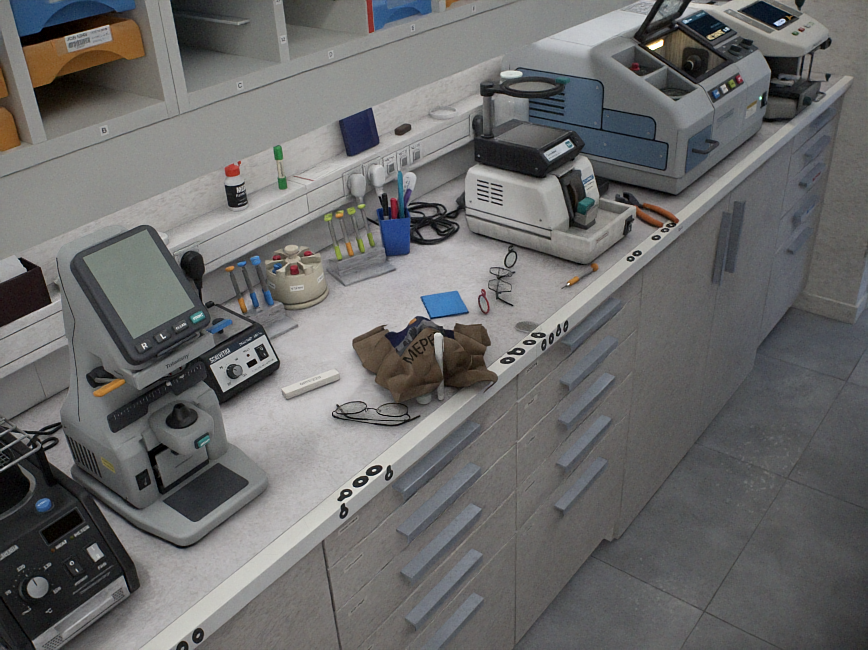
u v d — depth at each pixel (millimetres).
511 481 1662
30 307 1313
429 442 1333
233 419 1377
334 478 1246
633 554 2299
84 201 1106
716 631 2073
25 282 1294
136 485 1146
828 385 2901
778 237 2722
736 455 2618
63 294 1065
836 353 3059
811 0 2815
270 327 1600
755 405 2826
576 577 2241
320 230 1864
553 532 1920
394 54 1495
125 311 1020
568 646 2058
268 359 1453
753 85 2210
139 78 1168
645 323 1988
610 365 1892
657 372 2160
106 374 1092
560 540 1971
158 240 1074
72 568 989
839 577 2193
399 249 1837
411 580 1411
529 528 1803
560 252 1778
